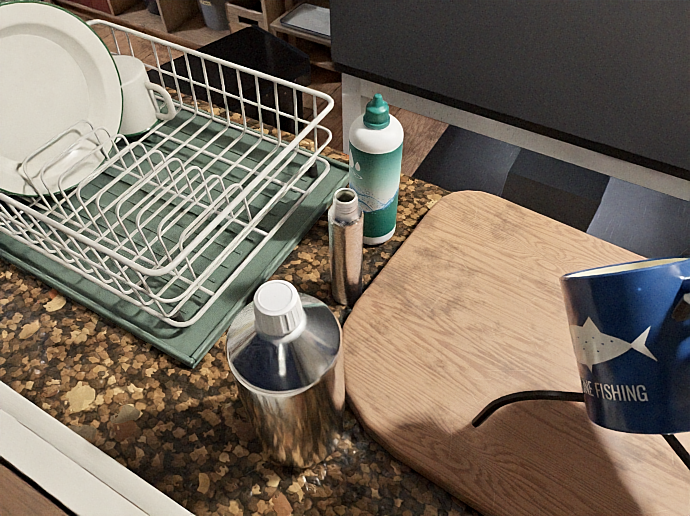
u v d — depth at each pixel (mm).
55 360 571
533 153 1366
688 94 740
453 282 601
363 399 513
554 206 1326
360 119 559
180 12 2657
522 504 452
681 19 684
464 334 558
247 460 503
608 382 324
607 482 463
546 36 783
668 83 743
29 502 396
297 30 2140
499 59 844
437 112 993
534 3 760
